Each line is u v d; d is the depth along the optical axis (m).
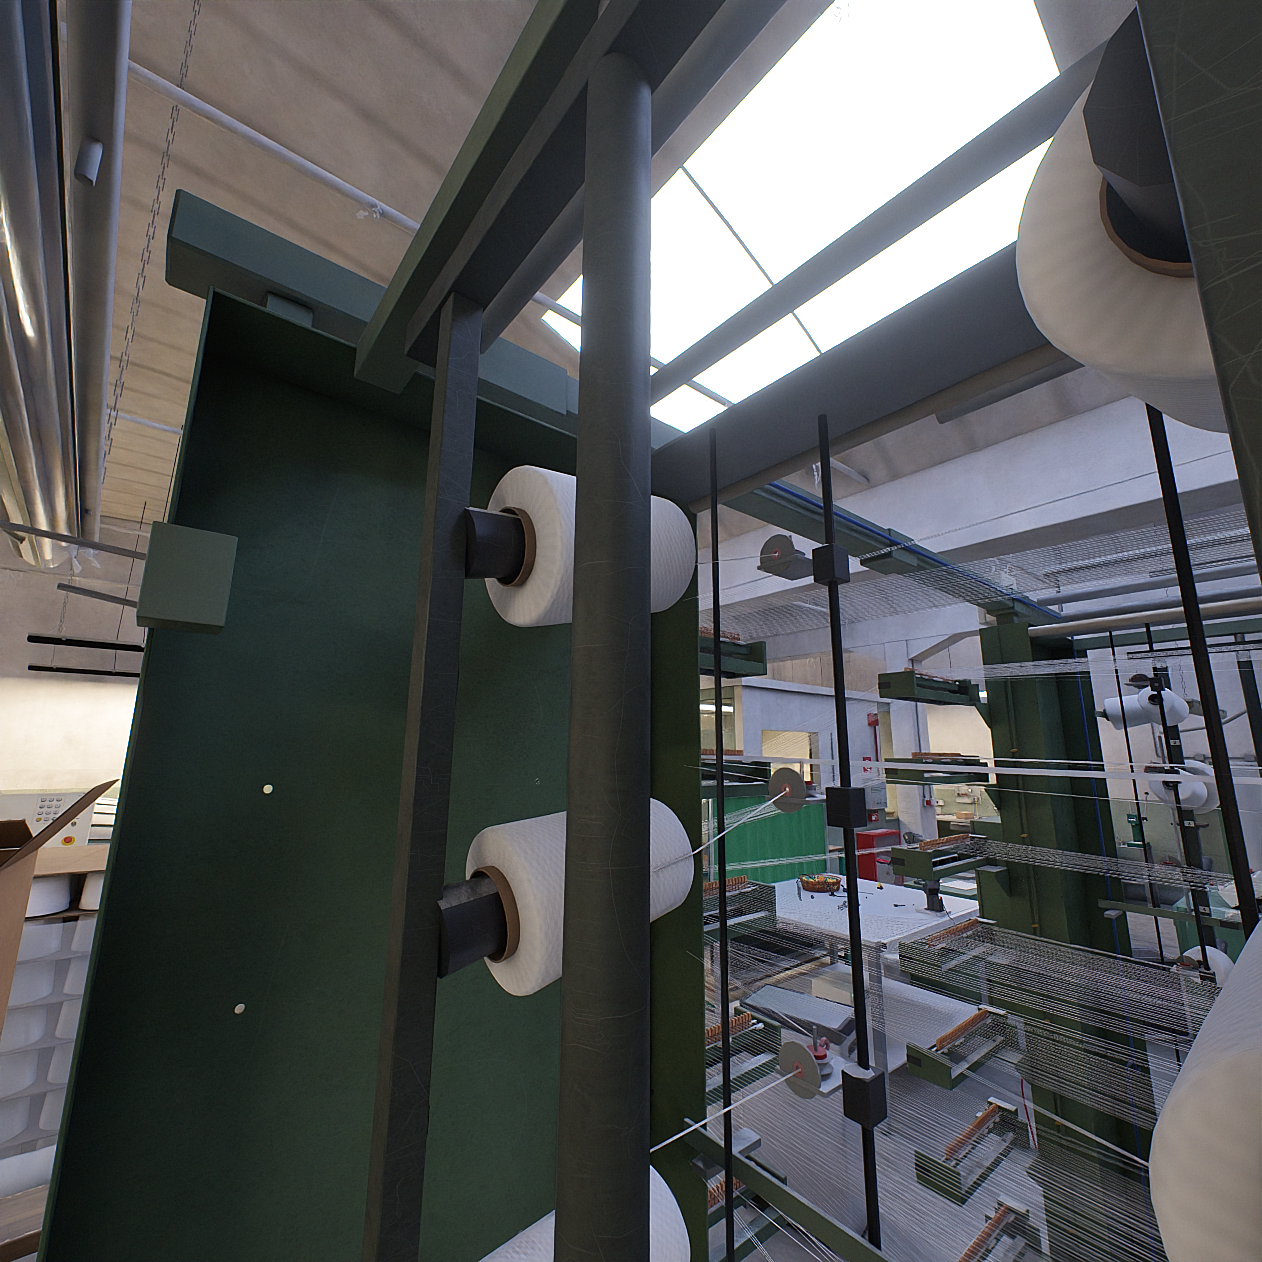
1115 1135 2.070
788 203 3.033
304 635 0.676
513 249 0.406
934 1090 3.288
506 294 0.651
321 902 0.647
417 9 2.589
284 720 0.650
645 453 0.256
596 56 0.297
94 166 0.558
